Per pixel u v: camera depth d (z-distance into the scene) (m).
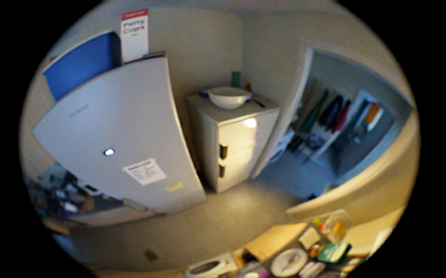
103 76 0.142
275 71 0.692
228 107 0.638
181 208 1.139
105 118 0.217
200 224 1.181
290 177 1.756
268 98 0.901
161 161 0.461
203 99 0.818
